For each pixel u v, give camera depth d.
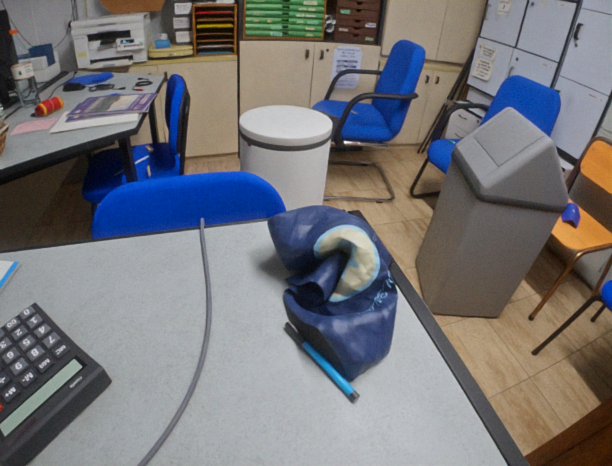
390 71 1.950
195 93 2.044
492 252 1.181
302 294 0.496
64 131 0.965
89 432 0.317
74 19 1.732
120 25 1.641
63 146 0.880
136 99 1.177
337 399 0.384
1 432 0.268
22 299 0.449
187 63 1.917
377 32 2.161
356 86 2.320
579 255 1.183
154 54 1.821
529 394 1.101
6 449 0.253
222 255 0.573
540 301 1.353
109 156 1.455
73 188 2.020
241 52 1.973
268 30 1.967
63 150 0.870
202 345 0.431
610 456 0.501
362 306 0.458
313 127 1.179
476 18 2.210
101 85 1.352
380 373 0.415
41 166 0.905
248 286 0.522
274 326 0.466
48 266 0.511
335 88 2.291
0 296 0.446
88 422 0.326
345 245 0.485
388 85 1.932
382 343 0.418
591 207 1.516
